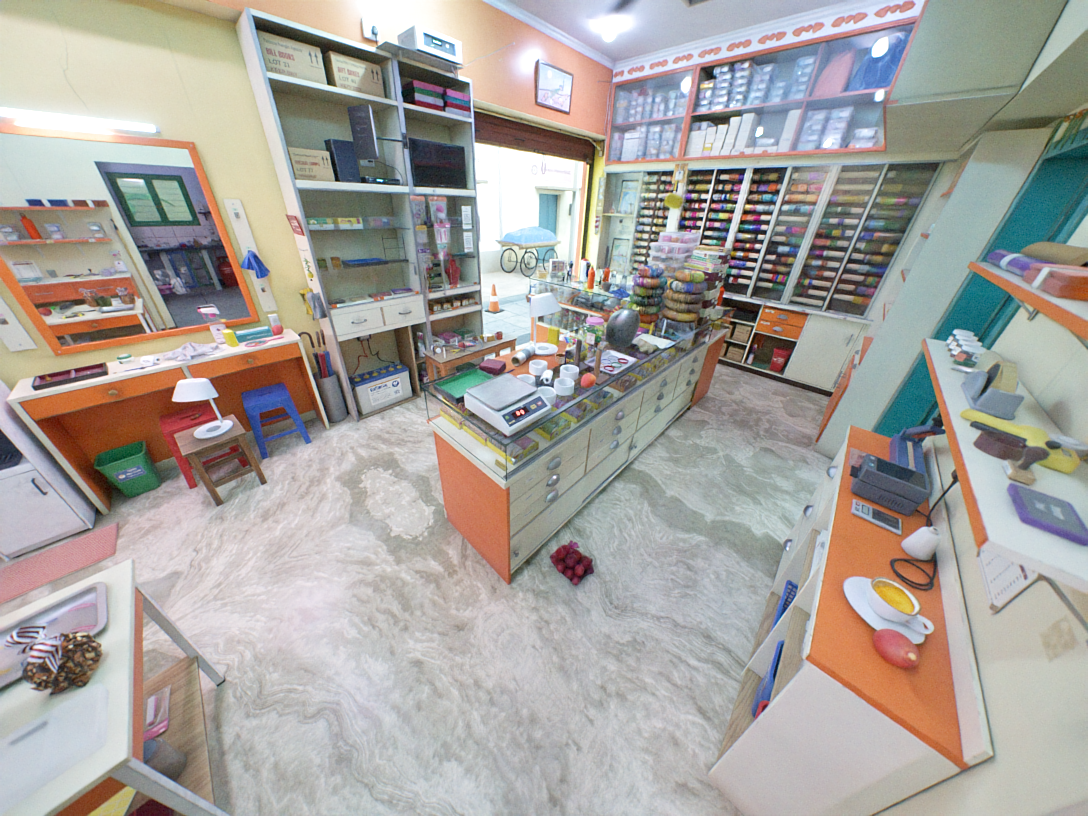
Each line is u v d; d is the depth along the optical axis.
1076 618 0.508
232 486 2.275
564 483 1.812
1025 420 0.800
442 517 2.112
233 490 2.245
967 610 0.796
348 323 2.634
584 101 3.759
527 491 1.552
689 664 1.467
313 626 1.549
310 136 2.329
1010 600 0.695
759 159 3.379
